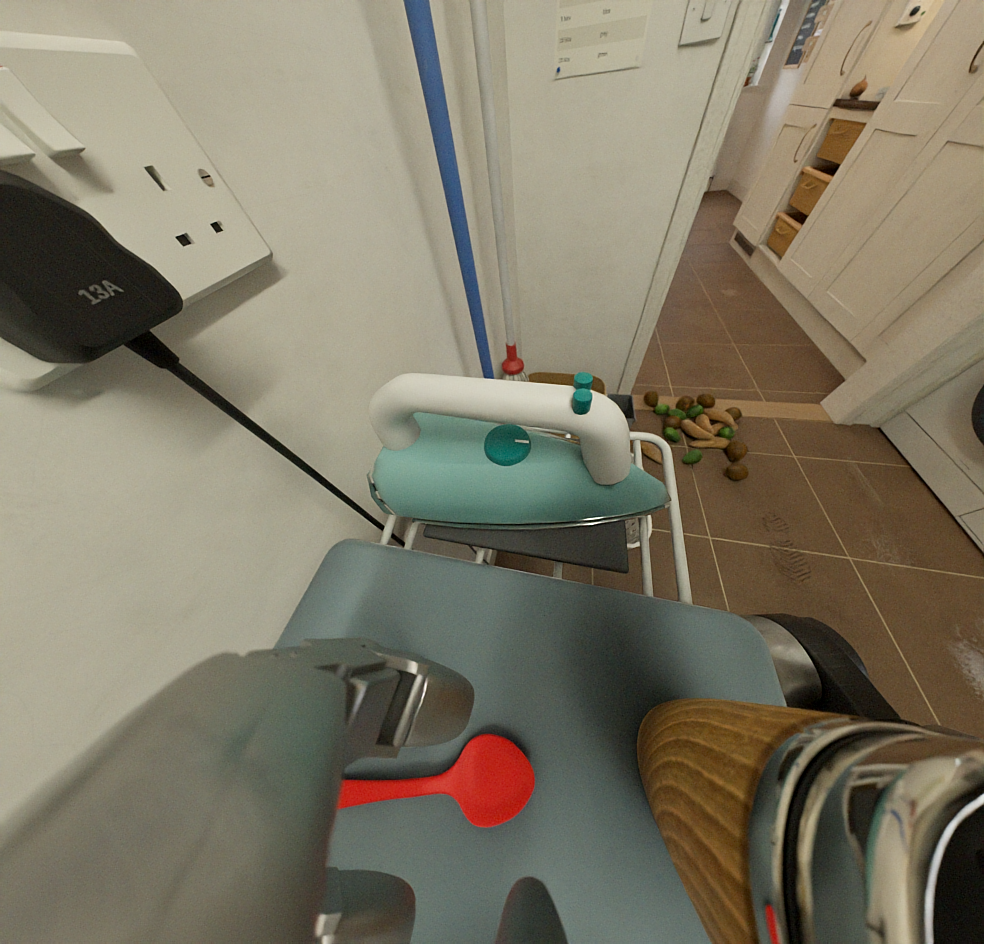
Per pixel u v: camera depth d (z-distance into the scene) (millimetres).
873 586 895
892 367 1081
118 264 107
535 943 57
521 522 249
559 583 222
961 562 909
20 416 109
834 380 1453
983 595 851
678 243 873
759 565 967
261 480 201
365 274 282
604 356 1261
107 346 107
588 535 250
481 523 259
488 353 507
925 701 731
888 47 1459
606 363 1289
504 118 697
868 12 1473
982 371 946
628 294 1032
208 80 153
